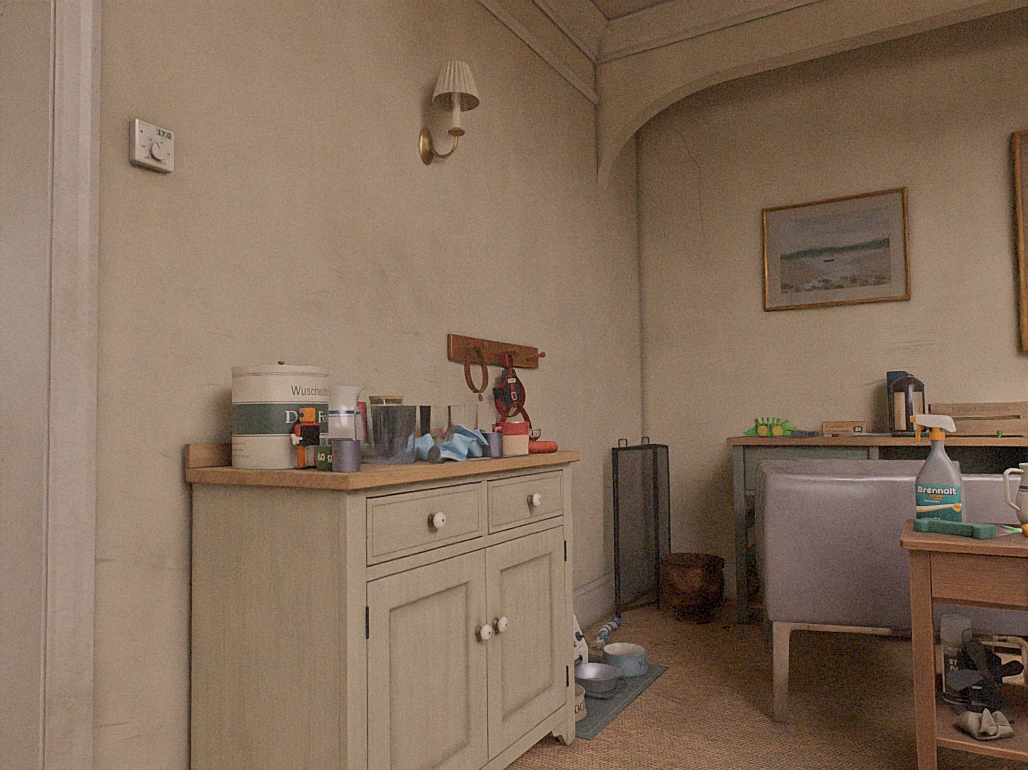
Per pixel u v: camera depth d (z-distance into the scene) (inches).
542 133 116.45
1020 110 119.23
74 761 50.66
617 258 141.98
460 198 95.61
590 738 79.36
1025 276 116.54
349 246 77.18
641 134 152.94
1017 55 119.68
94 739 52.52
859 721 83.17
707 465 143.61
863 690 92.53
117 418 54.82
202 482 57.53
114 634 54.05
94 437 52.49
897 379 117.30
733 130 143.10
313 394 58.64
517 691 69.65
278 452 56.78
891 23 110.60
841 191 132.70
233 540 56.42
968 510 77.94
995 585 59.04
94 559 52.20
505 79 106.88
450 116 94.29
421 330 87.41
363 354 78.46
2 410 53.38
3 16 55.22
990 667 65.33
